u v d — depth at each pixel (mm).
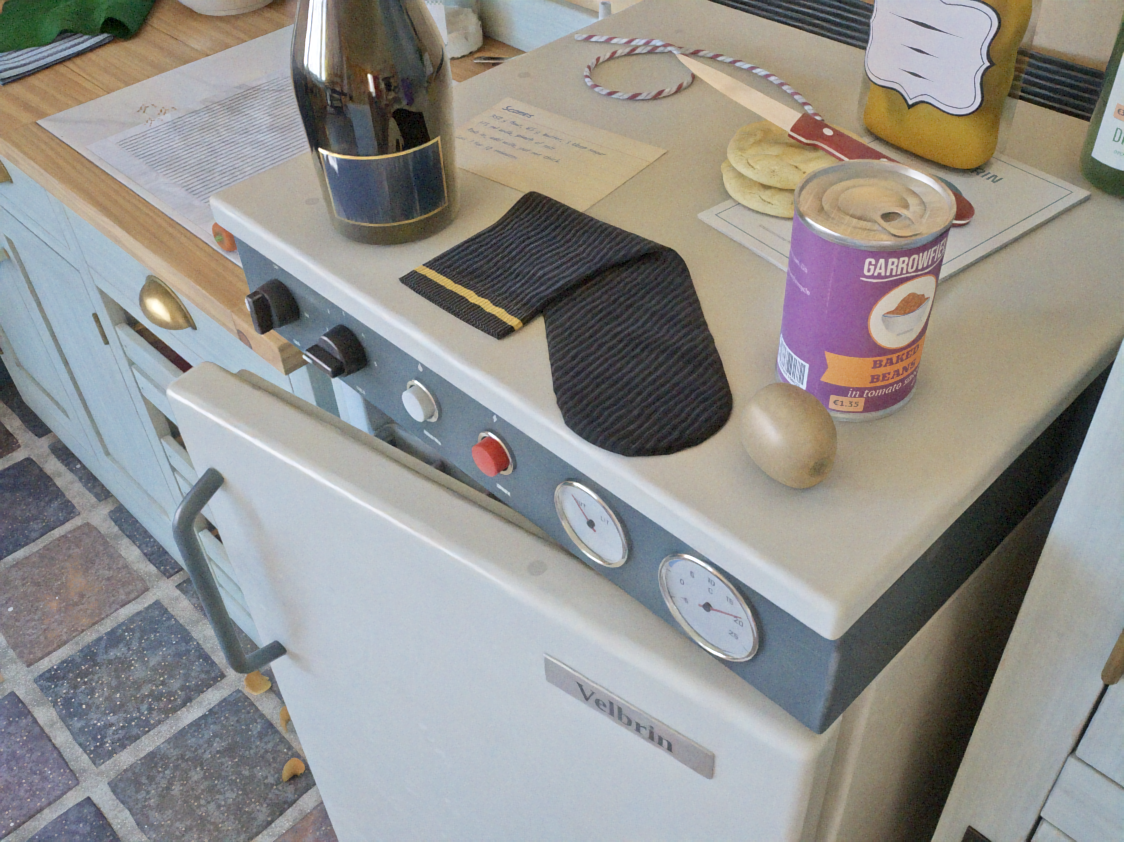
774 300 644
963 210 679
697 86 855
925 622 601
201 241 1056
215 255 1037
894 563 498
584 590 640
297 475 738
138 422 1578
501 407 604
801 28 936
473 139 807
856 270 503
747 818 630
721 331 625
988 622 730
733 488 533
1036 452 601
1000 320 621
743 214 709
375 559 739
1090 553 508
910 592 548
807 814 609
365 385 755
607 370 598
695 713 598
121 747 1651
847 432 558
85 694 1724
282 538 821
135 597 1867
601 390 585
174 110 1268
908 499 522
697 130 802
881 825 800
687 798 662
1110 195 712
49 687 1737
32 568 1925
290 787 1589
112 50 1405
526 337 629
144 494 1832
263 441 751
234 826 1548
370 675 877
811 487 531
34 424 2212
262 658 950
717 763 615
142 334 1427
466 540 673
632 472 545
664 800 683
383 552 725
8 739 1670
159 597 1867
